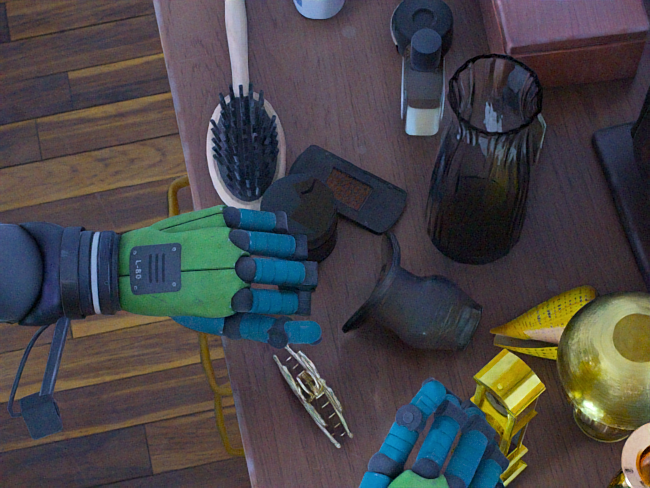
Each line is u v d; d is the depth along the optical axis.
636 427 1.093
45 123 2.331
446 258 1.270
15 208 2.272
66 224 2.259
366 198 1.294
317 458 1.199
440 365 1.230
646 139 1.226
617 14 1.273
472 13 1.370
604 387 1.076
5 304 1.081
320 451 1.201
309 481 1.191
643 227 1.259
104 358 2.170
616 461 1.194
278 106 1.332
